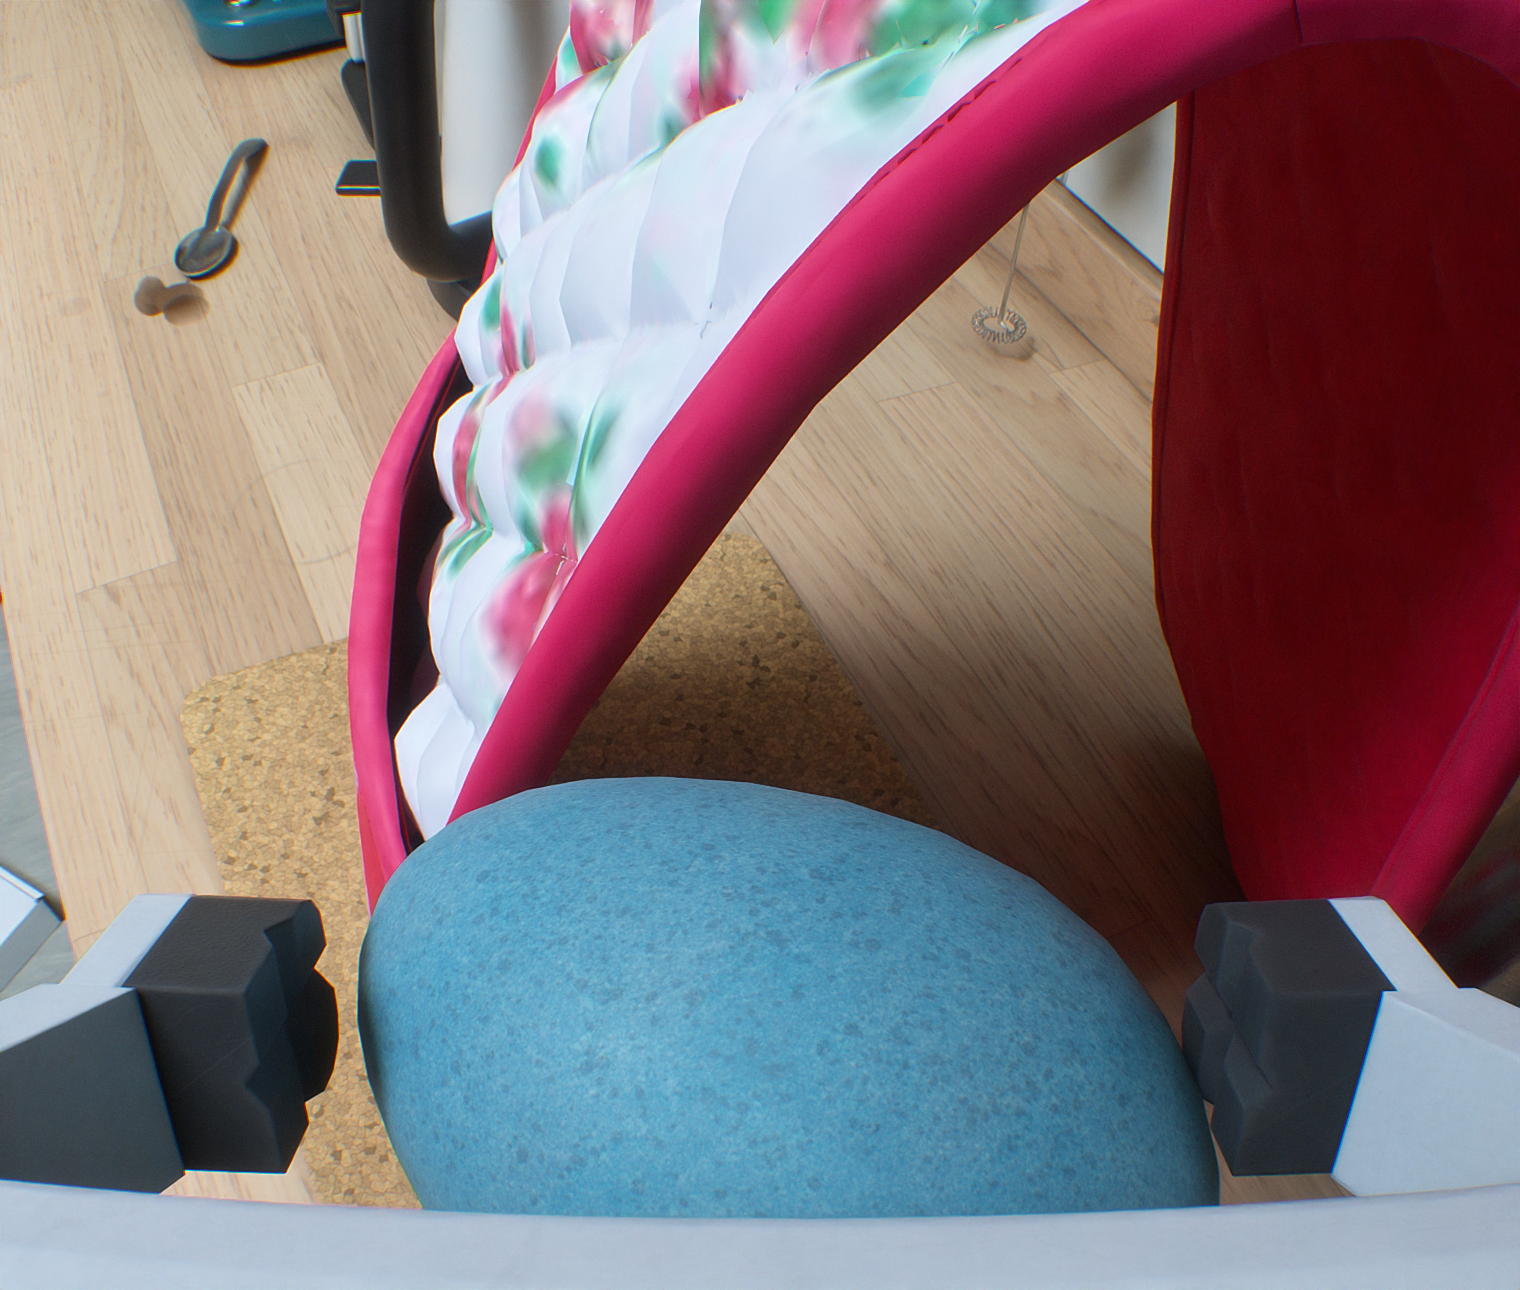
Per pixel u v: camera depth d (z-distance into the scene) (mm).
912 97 109
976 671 470
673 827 103
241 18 674
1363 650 227
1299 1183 368
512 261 222
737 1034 90
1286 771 287
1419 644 202
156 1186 95
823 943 93
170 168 636
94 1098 89
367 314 567
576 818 106
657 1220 59
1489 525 171
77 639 456
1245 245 254
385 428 525
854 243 105
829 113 113
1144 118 95
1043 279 595
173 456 511
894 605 485
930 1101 87
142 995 91
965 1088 88
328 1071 109
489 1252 56
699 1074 89
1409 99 156
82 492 498
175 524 490
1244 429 279
